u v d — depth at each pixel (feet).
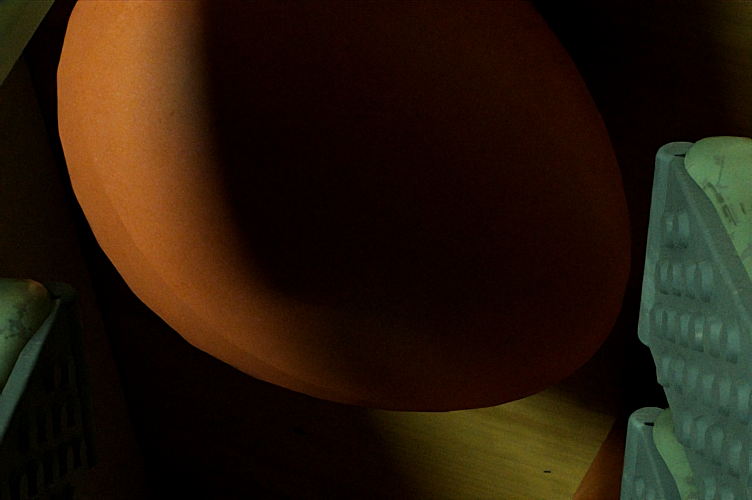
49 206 0.845
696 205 0.355
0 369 0.367
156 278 0.538
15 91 0.763
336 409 0.989
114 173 0.520
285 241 0.505
